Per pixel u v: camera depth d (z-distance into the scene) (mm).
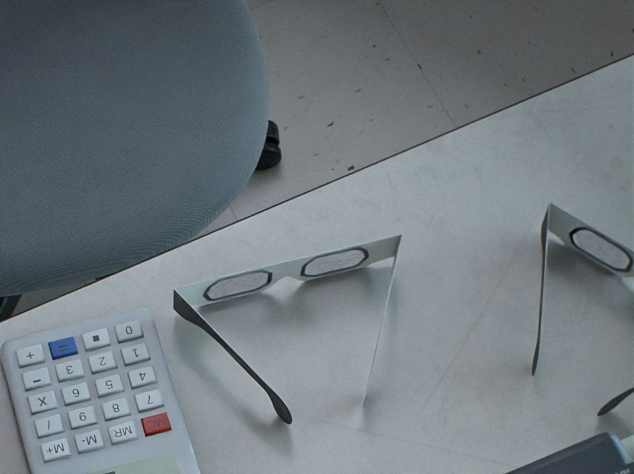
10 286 1530
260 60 1589
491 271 1088
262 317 1074
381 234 1096
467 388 1058
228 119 1550
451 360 1065
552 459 821
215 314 1074
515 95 2086
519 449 1044
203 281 1035
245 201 2028
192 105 1554
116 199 1525
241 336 1069
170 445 1023
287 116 2071
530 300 1081
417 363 1064
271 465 1038
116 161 1534
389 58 2103
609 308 1079
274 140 2009
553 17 2128
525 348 1068
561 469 819
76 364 1043
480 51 2109
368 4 2132
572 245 1090
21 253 1514
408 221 1100
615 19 2128
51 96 1560
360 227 1098
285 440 1044
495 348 1068
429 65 2100
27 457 1022
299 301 1078
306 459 1039
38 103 1557
